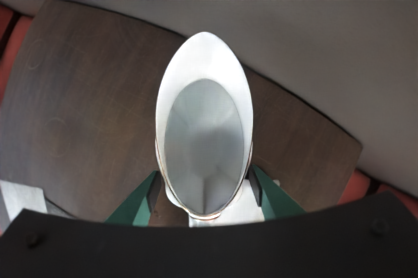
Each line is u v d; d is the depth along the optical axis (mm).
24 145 289
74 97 291
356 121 266
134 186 321
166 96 124
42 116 288
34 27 257
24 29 478
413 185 327
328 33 124
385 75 116
